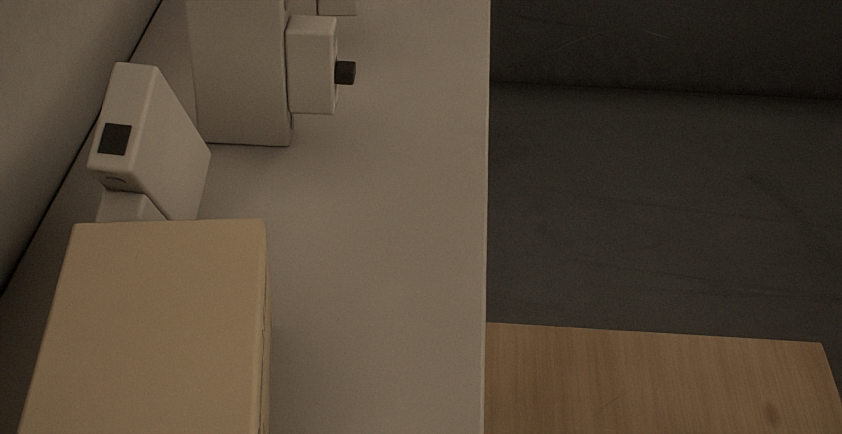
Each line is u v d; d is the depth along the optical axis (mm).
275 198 512
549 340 1336
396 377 422
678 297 2772
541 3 3428
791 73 3518
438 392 416
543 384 1278
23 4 467
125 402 335
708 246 2939
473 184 524
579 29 3473
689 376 1293
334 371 424
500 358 1310
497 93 3547
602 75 3567
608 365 1305
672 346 1333
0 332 437
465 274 471
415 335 440
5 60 452
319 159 538
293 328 442
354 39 636
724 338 1346
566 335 1344
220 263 388
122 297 373
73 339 356
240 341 357
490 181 3156
